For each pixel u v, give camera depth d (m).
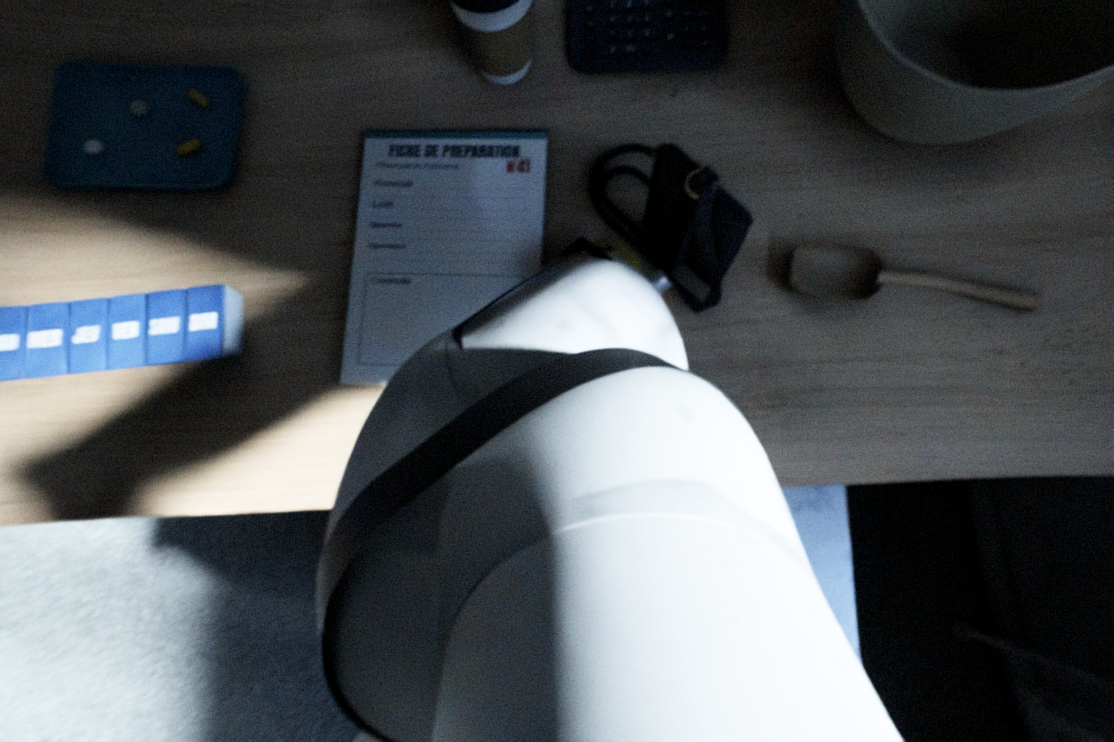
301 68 0.552
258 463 0.484
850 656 0.105
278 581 1.335
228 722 1.285
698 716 0.080
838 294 0.475
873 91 0.424
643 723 0.080
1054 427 0.450
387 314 0.490
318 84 0.548
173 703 1.300
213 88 0.551
